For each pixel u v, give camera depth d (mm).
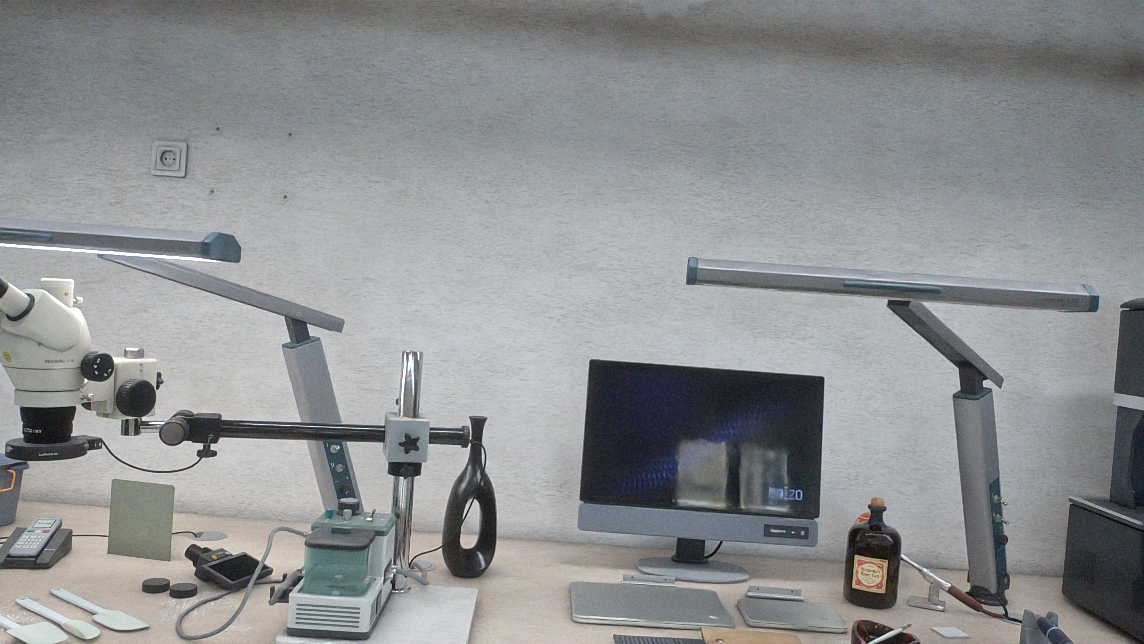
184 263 2130
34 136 2123
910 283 1475
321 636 1370
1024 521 2150
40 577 1609
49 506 2097
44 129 2123
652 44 2126
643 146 2130
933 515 2149
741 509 1919
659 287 2136
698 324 2138
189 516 2109
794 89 2130
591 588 1755
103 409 1469
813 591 1889
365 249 2131
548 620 1596
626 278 2135
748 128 2131
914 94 2131
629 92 2128
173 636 1393
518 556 1989
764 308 2138
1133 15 2130
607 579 1867
